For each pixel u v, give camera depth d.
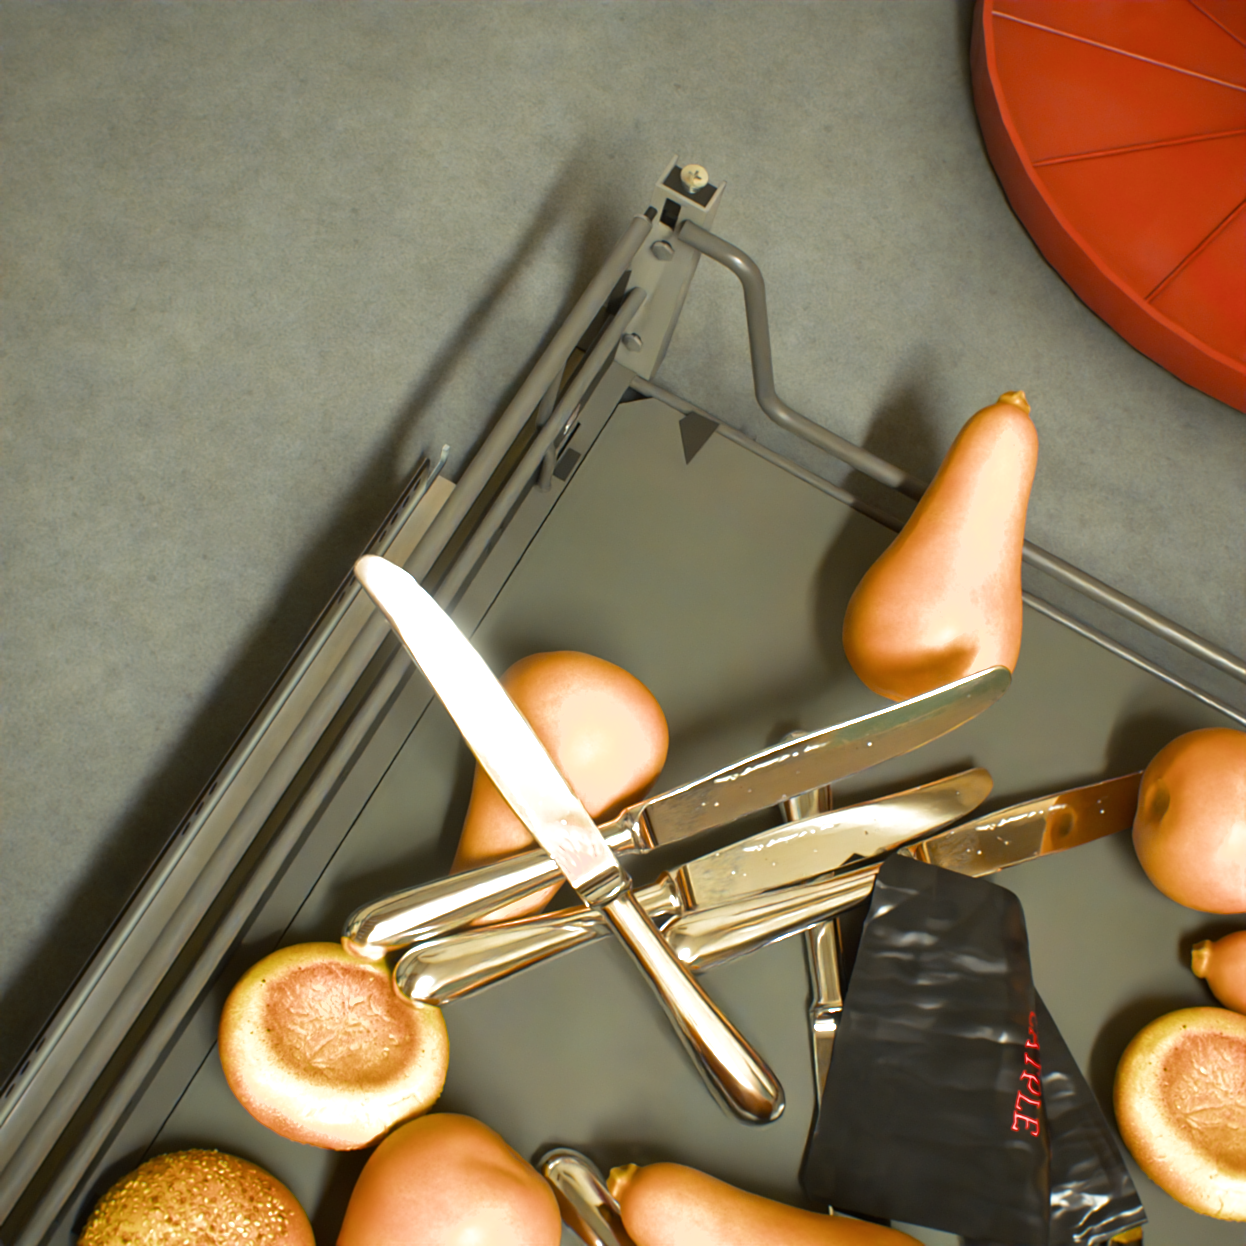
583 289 0.910
